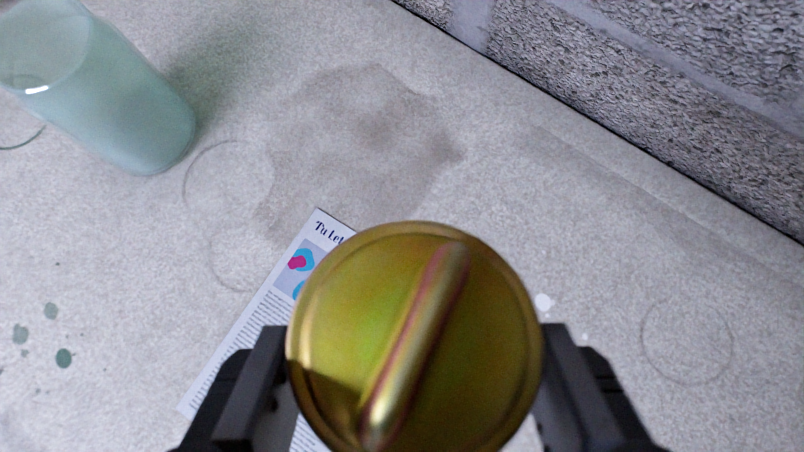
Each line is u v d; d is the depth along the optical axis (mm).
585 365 104
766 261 383
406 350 96
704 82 321
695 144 375
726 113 332
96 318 424
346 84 459
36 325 428
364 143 442
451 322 108
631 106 386
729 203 397
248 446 88
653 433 360
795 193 350
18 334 426
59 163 467
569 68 398
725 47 291
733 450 352
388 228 117
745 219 392
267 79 469
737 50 288
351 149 441
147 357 410
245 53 478
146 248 436
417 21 469
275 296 412
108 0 512
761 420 355
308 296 112
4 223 456
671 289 384
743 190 382
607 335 380
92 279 433
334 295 111
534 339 111
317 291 112
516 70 446
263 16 488
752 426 355
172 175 452
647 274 389
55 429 403
